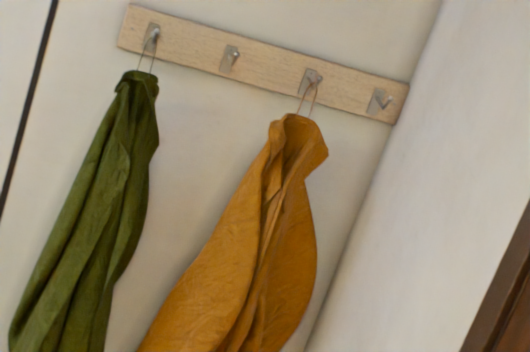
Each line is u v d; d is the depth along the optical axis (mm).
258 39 2330
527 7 1893
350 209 2512
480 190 1885
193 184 2453
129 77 2241
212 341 2413
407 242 2160
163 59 2312
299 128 2345
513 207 1744
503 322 1671
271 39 2332
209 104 2380
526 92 1808
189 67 2342
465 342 1751
